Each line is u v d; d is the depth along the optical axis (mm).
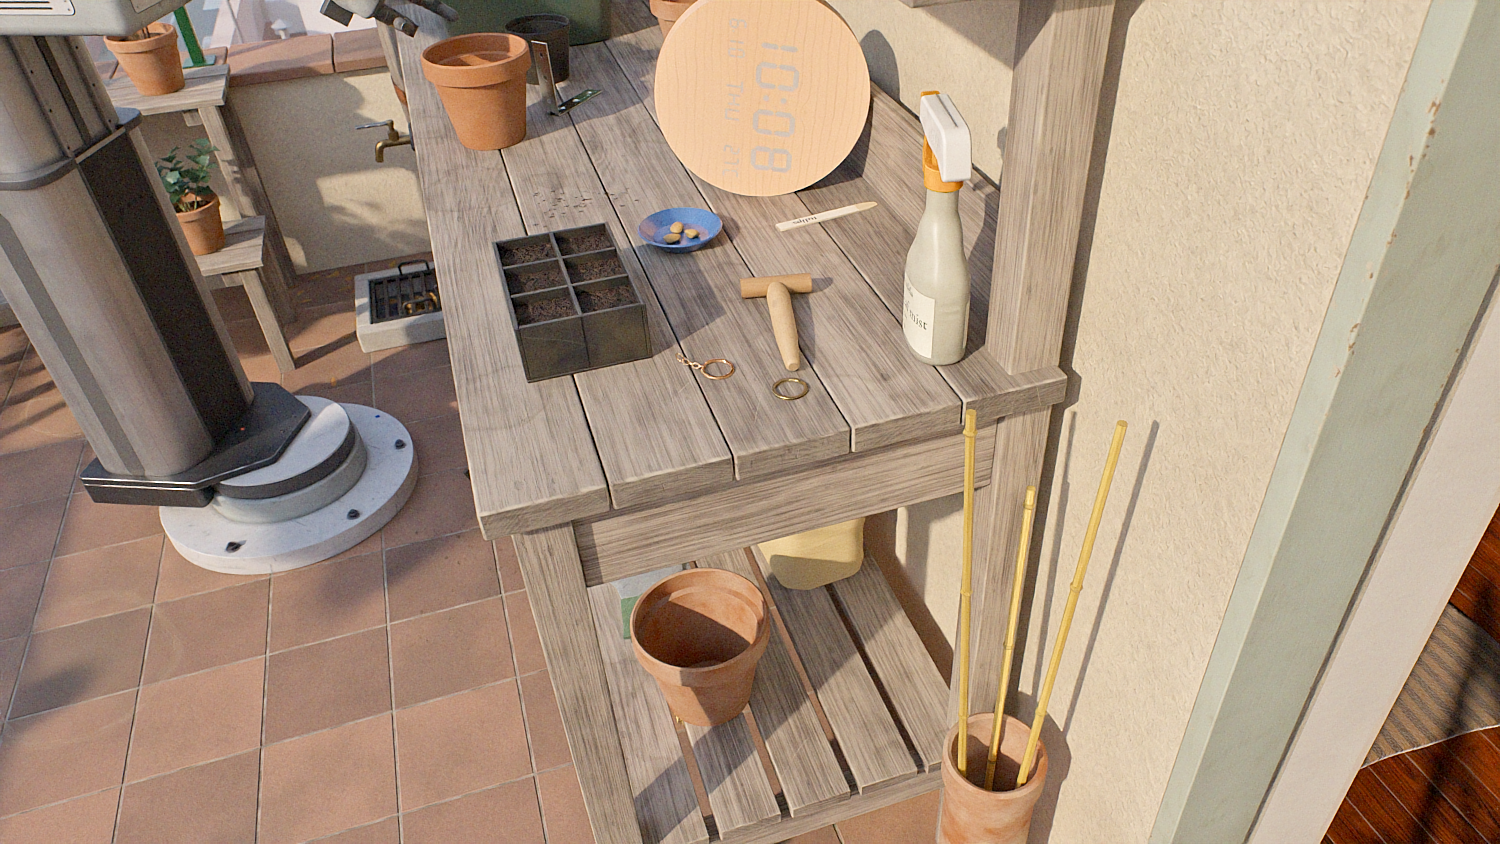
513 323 933
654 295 1081
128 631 1886
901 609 1508
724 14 1116
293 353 2573
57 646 1863
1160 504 907
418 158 1362
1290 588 815
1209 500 840
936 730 1347
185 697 1769
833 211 1210
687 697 1302
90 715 1745
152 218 1844
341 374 2498
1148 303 856
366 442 2216
